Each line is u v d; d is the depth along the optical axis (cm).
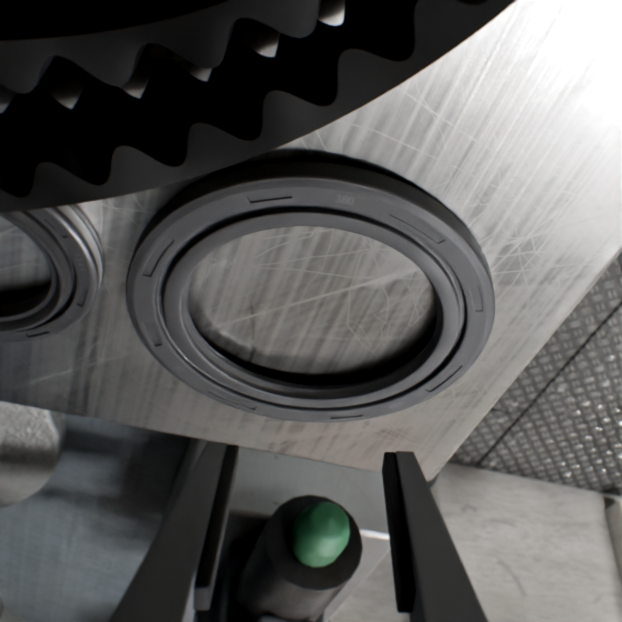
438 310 17.8
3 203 11.8
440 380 19.5
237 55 12.5
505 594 165.1
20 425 41.1
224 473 11.3
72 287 16.9
